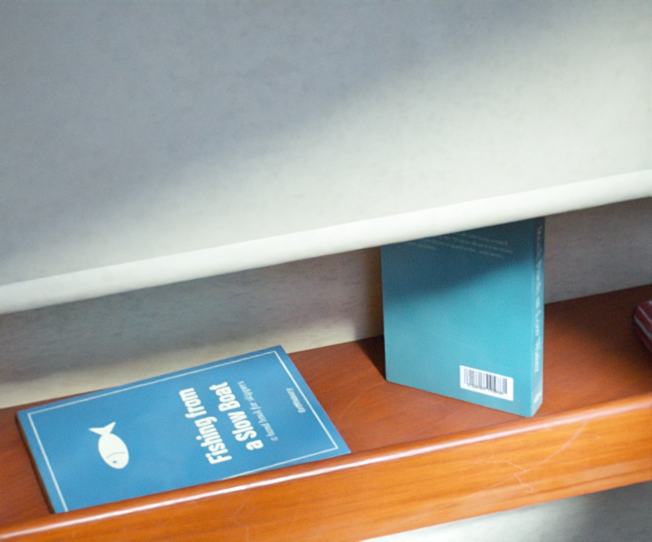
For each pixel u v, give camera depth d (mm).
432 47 863
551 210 957
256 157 881
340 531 1175
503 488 1192
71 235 883
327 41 844
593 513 1524
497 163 927
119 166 862
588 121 924
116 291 913
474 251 1208
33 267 891
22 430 1261
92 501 1176
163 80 834
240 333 1331
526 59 884
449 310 1246
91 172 860
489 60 878
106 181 866
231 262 920
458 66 876
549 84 899
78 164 854
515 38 873
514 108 904
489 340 1241
